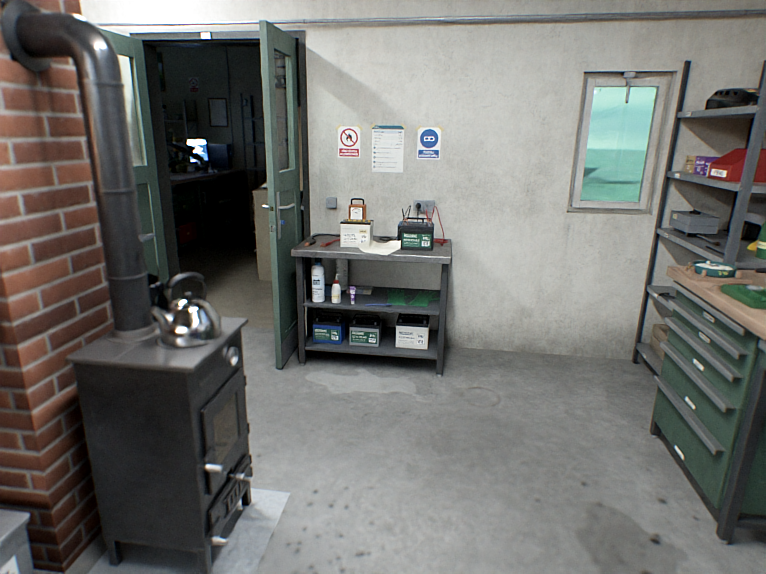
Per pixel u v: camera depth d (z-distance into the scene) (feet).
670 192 10.323
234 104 24.867
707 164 9.030
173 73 24.891
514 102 10.286
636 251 10.752
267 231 16.588
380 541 6.295
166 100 25.327
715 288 6.707
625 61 9.782
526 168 10.612
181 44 11.315
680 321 7.537
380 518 6.667
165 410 5.128
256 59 24.101
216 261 19.465
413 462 7.799
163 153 12.259
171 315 5.351
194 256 20.183
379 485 7.285
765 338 5.354
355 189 11.288
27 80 4.928
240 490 6.321
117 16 11.004
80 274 5.789
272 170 9.516
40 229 5.187
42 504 5.541
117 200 5.090
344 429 8.636
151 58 11.579
